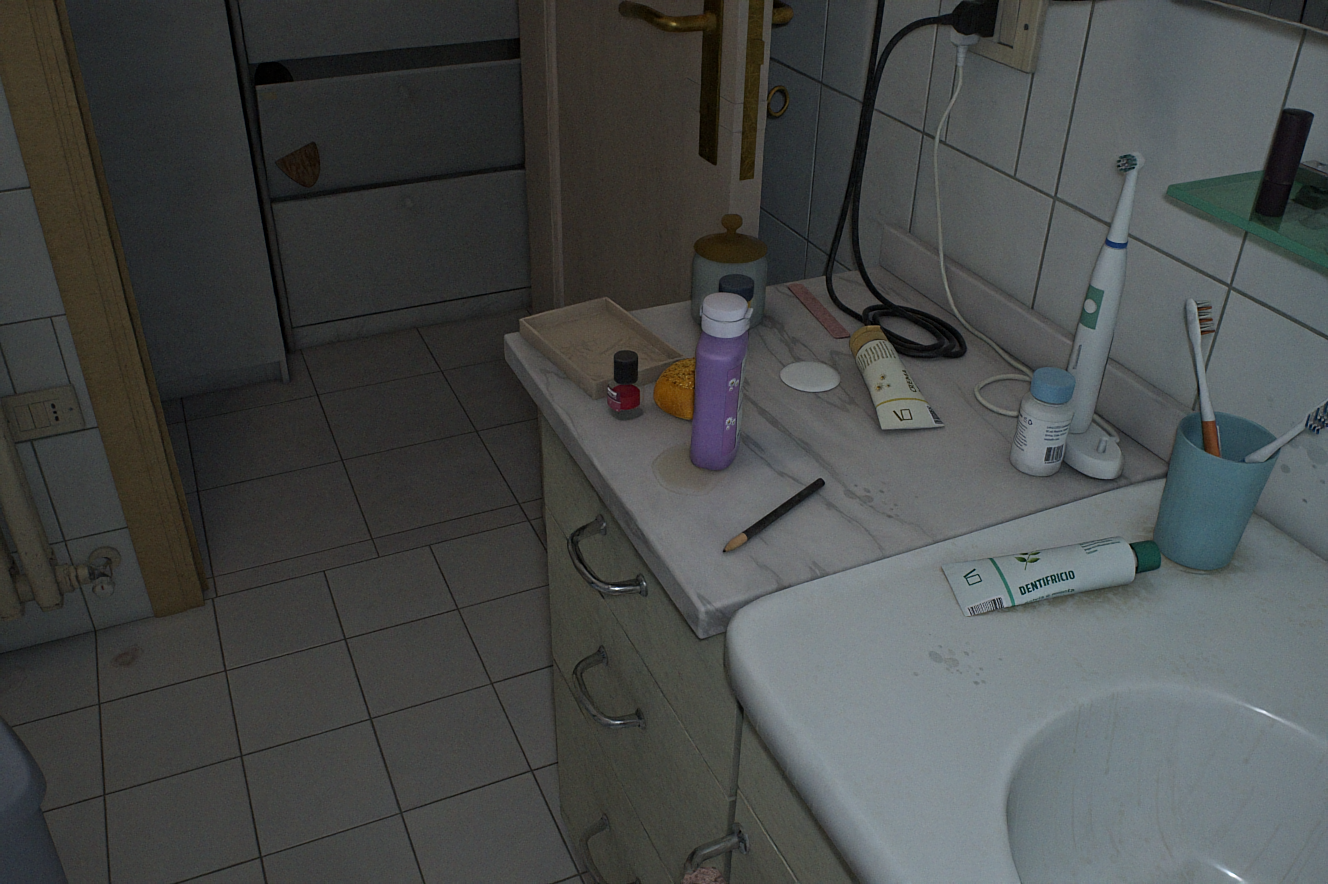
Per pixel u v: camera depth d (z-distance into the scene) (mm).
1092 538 854
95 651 1926
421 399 2665
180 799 1664
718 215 1270
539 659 1938
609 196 1591
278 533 2219
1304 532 848
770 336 1125
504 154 2855
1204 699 722
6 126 1517
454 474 2405
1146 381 961
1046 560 793
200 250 2452
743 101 1183
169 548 1942
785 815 808
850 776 654
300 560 2150
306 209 2689
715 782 929
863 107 1117
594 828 1284
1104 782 751
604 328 1126
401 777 1713
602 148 1575
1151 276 936
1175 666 737
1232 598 796
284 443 2494
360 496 2330
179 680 1873
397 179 2786
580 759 1353
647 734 1077
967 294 1142
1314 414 710
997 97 1061
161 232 2397
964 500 893
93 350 1716
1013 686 720
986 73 1067
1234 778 732
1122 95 922
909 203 1226
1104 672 732
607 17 1461
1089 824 754
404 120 2641
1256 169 820
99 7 2132
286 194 2688
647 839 1157
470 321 3012
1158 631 766
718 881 850
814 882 785
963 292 1147
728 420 895
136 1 2155
